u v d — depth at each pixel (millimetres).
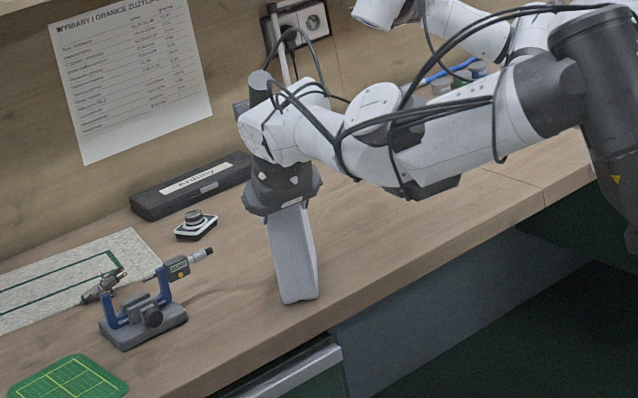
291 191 1618
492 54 1703
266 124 1422
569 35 1140
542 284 3062
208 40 2310
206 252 1793
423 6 1654
